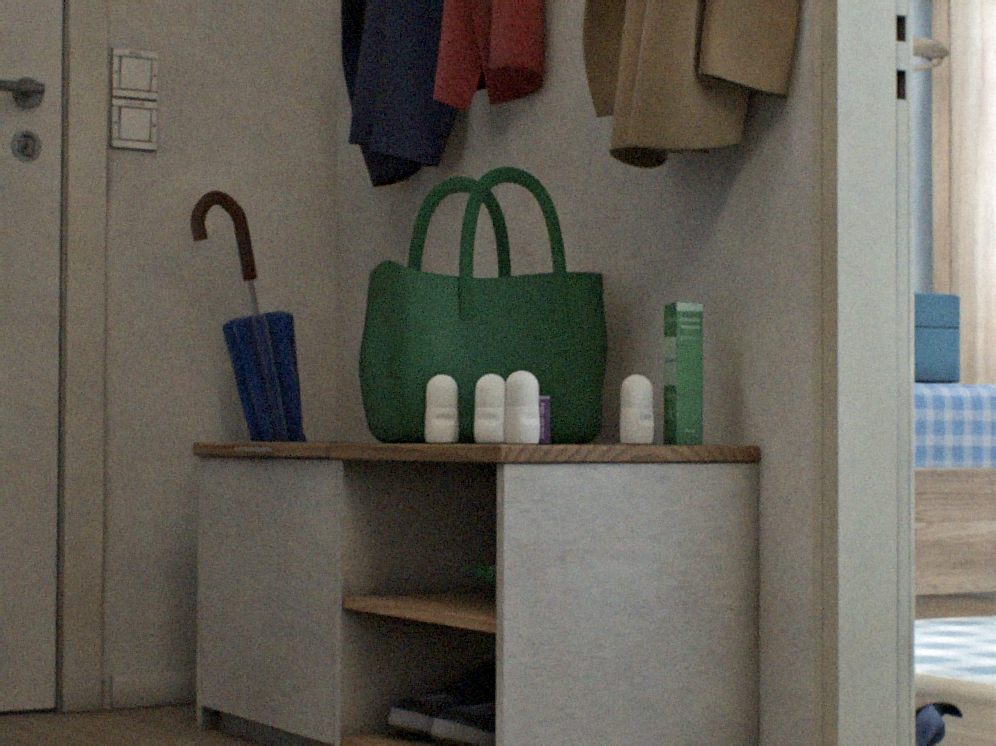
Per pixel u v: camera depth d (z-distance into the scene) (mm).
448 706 2726
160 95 3514
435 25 3270
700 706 2546
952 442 3535
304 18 3662
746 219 2640
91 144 3432
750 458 2590
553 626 2435
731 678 2573
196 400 3534
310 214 3658
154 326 3497
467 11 3127
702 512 2555
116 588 3450
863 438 2481
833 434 2467
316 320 3659
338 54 3691
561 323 2763
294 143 3645
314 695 2838
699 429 2597
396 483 2822
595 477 2472
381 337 2706
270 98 3623
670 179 2788
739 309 2649
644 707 2502
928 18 6222
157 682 3472
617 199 2900
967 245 5967
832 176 2478
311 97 3665
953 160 6025
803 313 2536
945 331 3622
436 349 2656
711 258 2704
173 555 3505
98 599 3418
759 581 2602
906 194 2548
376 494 2805
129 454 3468
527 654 2415
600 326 2802
